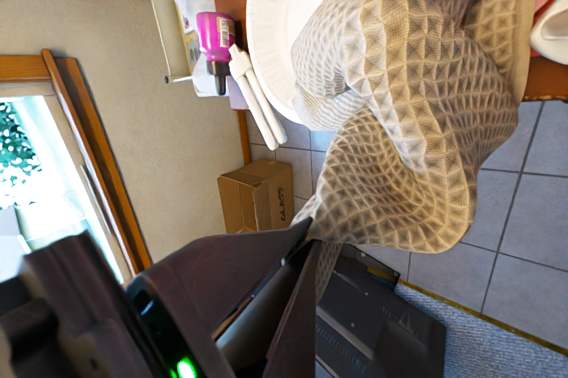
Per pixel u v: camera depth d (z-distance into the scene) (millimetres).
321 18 139
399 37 94
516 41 149
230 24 293
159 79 1173
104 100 1010
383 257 1295
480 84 121
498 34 152
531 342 980
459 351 1187
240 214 1617
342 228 113
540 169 802
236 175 1396
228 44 296
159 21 689
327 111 235
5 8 783
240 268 68
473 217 110
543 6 151
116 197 1083
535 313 940
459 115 114
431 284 1166
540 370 993
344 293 1206
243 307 1274
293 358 65
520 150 816
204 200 1493
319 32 137
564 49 129
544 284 894
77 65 923
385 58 98
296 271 95
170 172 1285
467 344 1150
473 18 157
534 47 138
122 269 1200
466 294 1077
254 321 87
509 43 151
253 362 62
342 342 1029
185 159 1347
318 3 235
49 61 844
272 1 260
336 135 171
